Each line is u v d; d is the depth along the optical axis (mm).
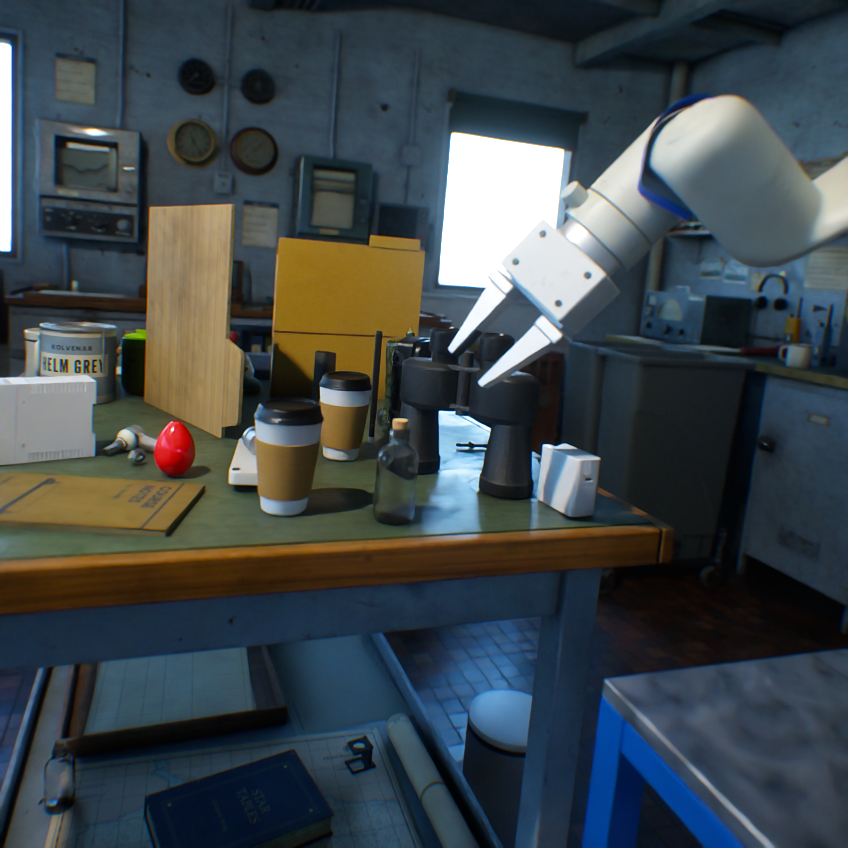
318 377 1156
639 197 561
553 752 773
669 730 504
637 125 3807
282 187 3244
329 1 3181
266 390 1297
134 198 2874
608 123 3747
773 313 3222
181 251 996
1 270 2876
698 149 476
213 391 937
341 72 3249
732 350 3027
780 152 487
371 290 1263
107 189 2893
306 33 3171
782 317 3174
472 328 638
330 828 980
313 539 612
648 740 509
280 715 1201
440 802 1004
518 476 765
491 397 765
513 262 605
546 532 676
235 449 880
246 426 1005
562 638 753
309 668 1382
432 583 700
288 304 1218
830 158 2964
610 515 740
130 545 569
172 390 1034
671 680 570
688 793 471
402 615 695
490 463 774
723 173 481
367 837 983
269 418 638
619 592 2514
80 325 1120
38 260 2963
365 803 1045
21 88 2836
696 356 2709
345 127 3295
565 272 584
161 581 553
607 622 2282
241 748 1141
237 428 989
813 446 2450
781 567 2560
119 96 2947
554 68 3595
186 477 754
